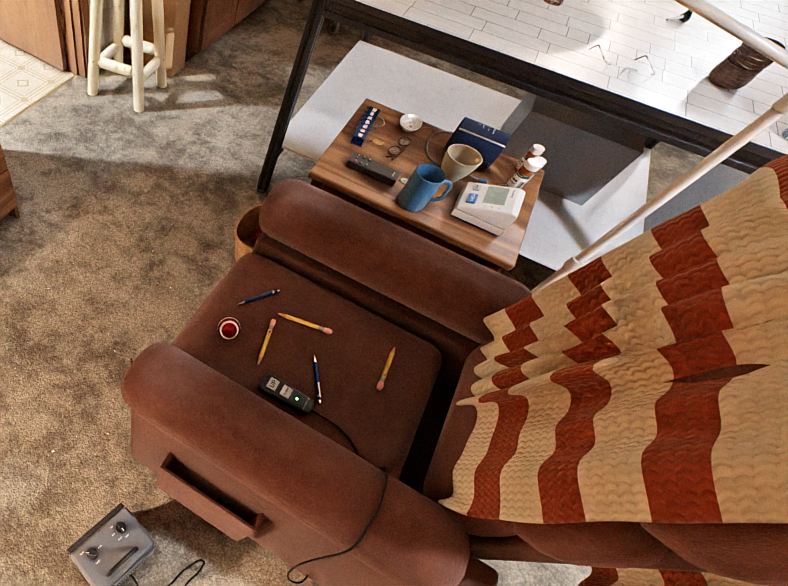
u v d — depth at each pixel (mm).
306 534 950
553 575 1348
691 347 546
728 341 517
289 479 784
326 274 1208
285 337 1101
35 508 1335
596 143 1674
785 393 448
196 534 1331
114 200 1996
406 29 1349
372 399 1034
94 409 1502
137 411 888
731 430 476
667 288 618
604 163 1704
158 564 1284
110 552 1076
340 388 1042
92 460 1418
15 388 1519
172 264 1838
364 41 2400
